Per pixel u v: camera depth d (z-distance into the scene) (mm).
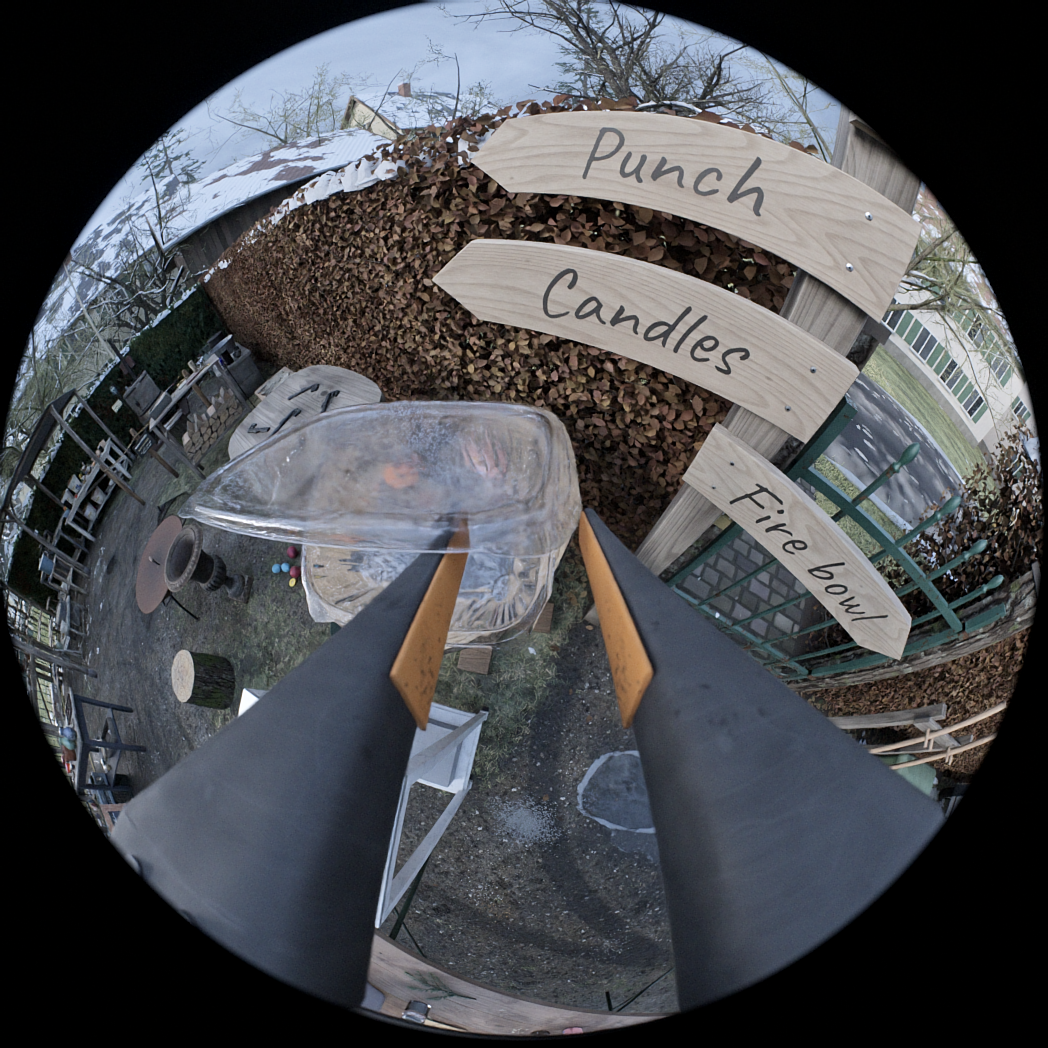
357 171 489
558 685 1335
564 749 1177
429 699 54
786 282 298
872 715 515
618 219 394
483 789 1081
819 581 328
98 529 1879
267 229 835
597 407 906
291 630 1448
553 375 866
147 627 1313
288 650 1388
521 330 782
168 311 2050
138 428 2498
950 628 273
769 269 308
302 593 1564
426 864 757
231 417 2080
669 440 797
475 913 667
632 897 683
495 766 1142
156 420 1338
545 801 1045
